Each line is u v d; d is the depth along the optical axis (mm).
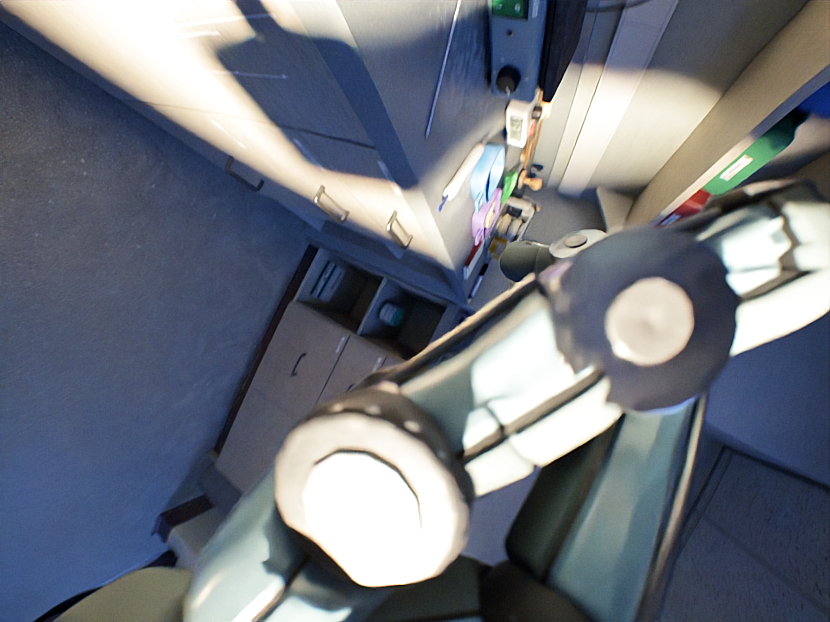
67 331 664
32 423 646
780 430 748
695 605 932
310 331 1277
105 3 203
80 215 595
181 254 882
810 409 726
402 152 258
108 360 796
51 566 804
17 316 549
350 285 1720
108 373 809
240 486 1272
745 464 1065
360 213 591
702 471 1249
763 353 795
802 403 737
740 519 958
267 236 1166
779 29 324
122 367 845
